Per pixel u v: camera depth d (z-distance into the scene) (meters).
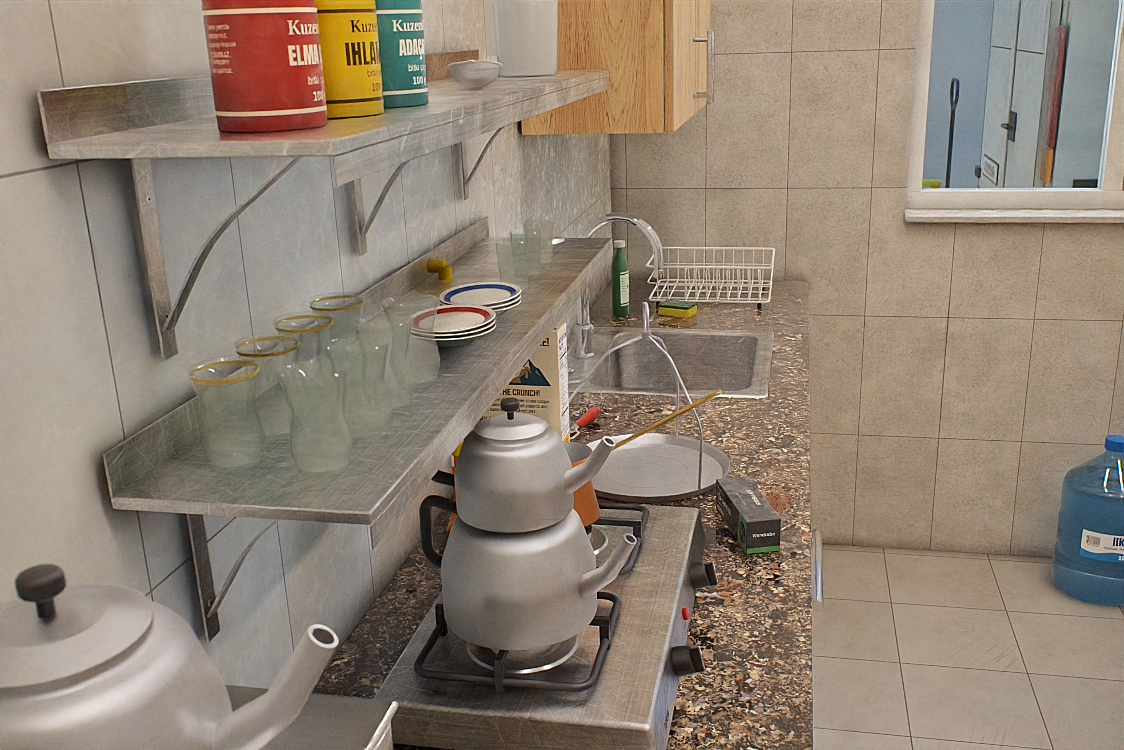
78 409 0.909
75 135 0.871
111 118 0.916
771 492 1.888
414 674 1.256
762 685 1.342
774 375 2.508
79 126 0.876
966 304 3.326
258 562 1.227
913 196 3.349
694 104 2.619
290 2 0.856
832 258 3.364
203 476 0.973
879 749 2.631
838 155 3.264
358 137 0.839
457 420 1.111
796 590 1.562
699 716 1.286
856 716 2.759
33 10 0.841
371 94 1.003
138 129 0.947
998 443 3.441
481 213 2.044
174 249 1.041
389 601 1.570
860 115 3.216
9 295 0.825
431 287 1.661
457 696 1.212
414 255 1.694
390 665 1.411
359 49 0.983
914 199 3.351
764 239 3.388
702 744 1.236
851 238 3.333
